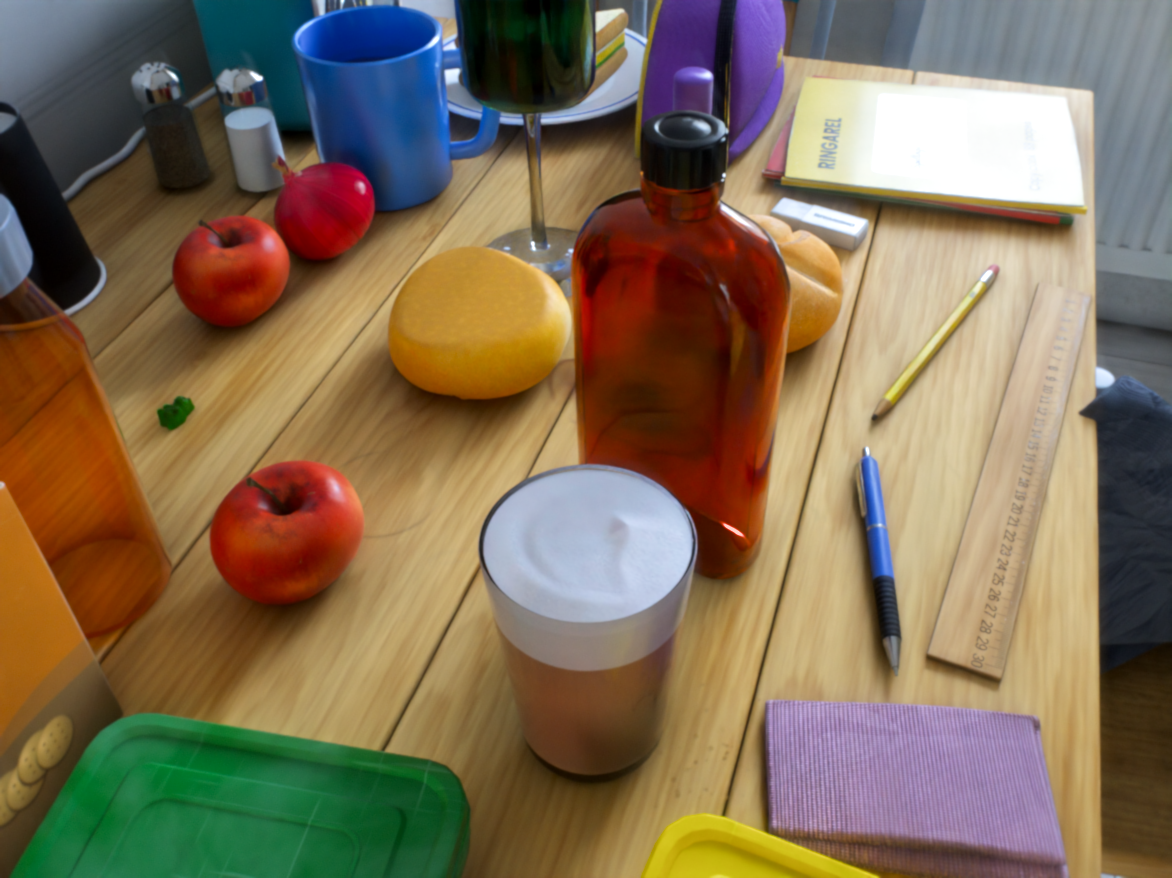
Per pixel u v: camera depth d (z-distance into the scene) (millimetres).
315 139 764
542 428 607
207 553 544
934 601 514
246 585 489
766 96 866
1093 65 1566
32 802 426
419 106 735
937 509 557
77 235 696
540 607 368
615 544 385
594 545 386
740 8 787
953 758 445
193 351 664
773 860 352
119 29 856
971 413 610
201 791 372
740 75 787
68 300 691
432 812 367
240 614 516
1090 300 680
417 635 505
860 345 656
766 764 448
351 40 781
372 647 500
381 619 512
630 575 375
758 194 786
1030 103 848
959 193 752
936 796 432
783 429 603
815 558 534
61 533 556
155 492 576
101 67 845
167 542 550
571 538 389
